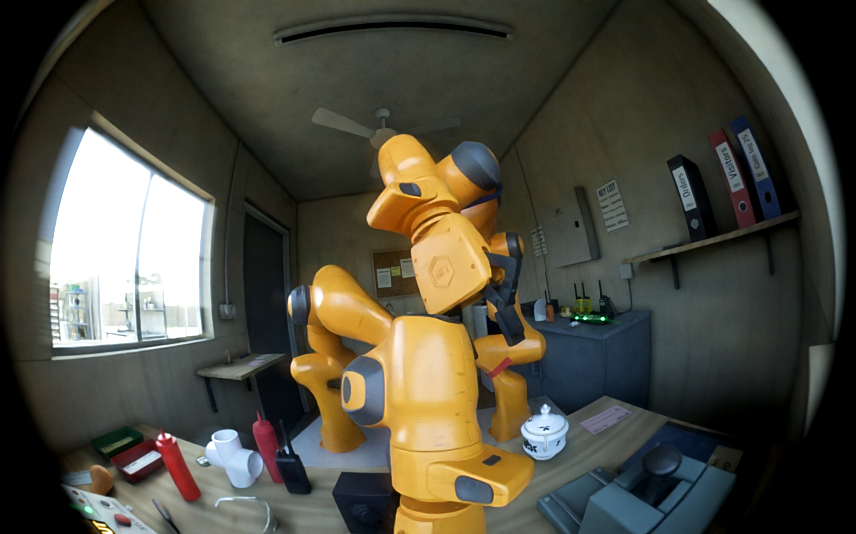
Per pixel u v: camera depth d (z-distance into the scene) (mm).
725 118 290
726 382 331
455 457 145
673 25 293
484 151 363
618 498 115
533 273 2080
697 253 581
